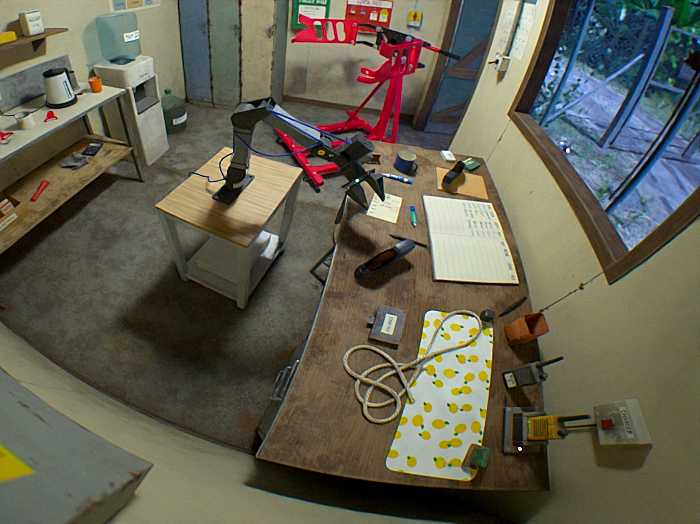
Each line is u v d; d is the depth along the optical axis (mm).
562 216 553
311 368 465
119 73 1847
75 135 1975
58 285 1246
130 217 1767
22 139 1181
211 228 895
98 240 1572
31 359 631
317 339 537
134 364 892
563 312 370
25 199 1392
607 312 251
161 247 1554
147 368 880
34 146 1663
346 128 2629
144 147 2169
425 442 235
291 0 2766
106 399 626
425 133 2650
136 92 2138
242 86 2938
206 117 3035
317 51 2939
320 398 389
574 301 358
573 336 294
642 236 984
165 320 1123
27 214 1291
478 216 834
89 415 384
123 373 843
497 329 454
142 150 2178
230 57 2820
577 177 580
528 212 725
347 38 2281
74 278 1303
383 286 660
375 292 646
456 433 234
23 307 1080
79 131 2004
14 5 1344
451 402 310
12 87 1443
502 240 719
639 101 1667
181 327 1092
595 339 235
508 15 1113
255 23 2547
